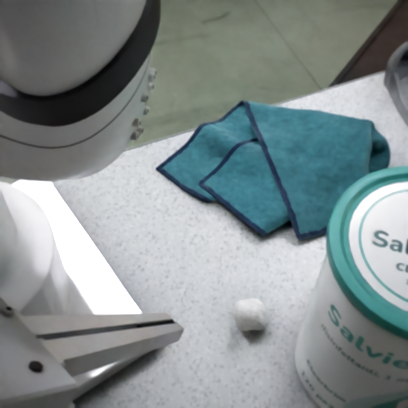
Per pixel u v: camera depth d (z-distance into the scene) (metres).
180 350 0.468
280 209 0.525
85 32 0.179
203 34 2.030
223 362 0.464
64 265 0.489
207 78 1.915
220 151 0.568
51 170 0.239
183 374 0.458
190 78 1.913
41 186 0.533
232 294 0.496
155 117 1.818
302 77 1.926
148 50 0.215
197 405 0.445
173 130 1.791
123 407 0.443
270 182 0.539
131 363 0.462
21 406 0.250
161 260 0.512
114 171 0.564
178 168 0.565
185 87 1.891
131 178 0.560
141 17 0.206
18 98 0.194
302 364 0.438
